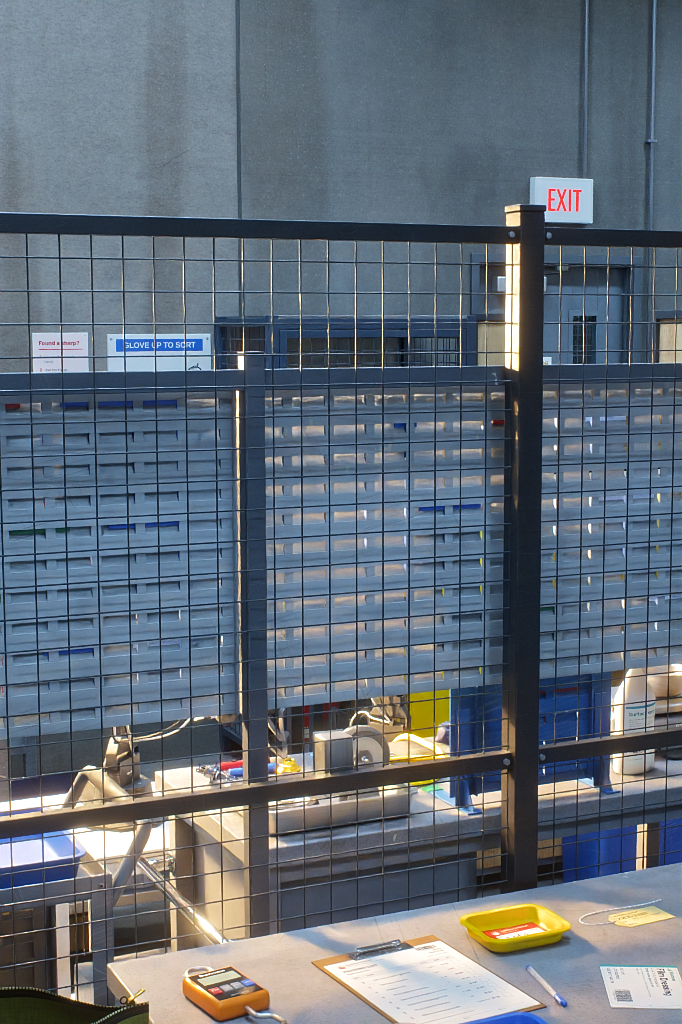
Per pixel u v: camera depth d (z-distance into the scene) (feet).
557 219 23.393
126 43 20.572
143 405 8.466
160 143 20.904
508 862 9.402
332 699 9.094
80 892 8.688
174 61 20.866
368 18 21.963
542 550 9.587
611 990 7.880
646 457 9.837
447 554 9.312
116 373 8.206
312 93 21.731
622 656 10.624
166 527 8.591
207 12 20.985
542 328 9.033
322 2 21.652
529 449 9.082
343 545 9.053
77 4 20.252
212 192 21.278
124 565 8.482
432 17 22.372
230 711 8.833
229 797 8.564
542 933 8.394
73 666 8.422
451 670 9.413
